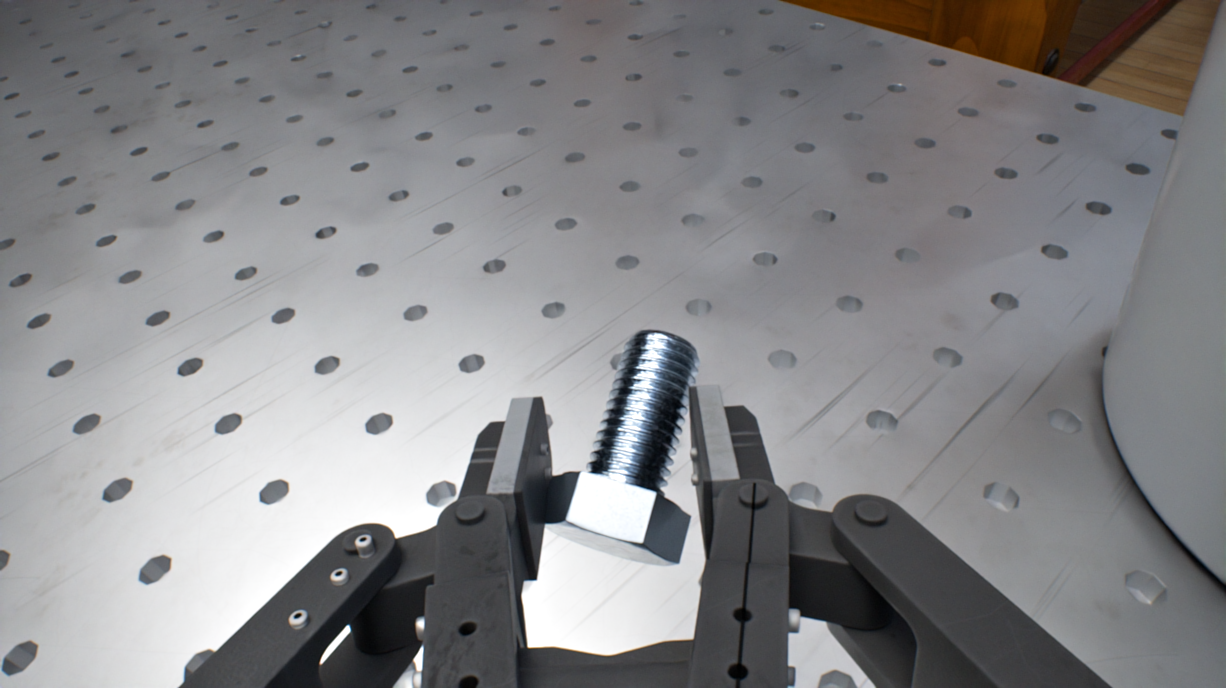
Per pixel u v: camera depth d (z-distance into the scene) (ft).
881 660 0.387
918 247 1.242
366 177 1.558
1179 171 0.749
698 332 1.145
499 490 0.447
